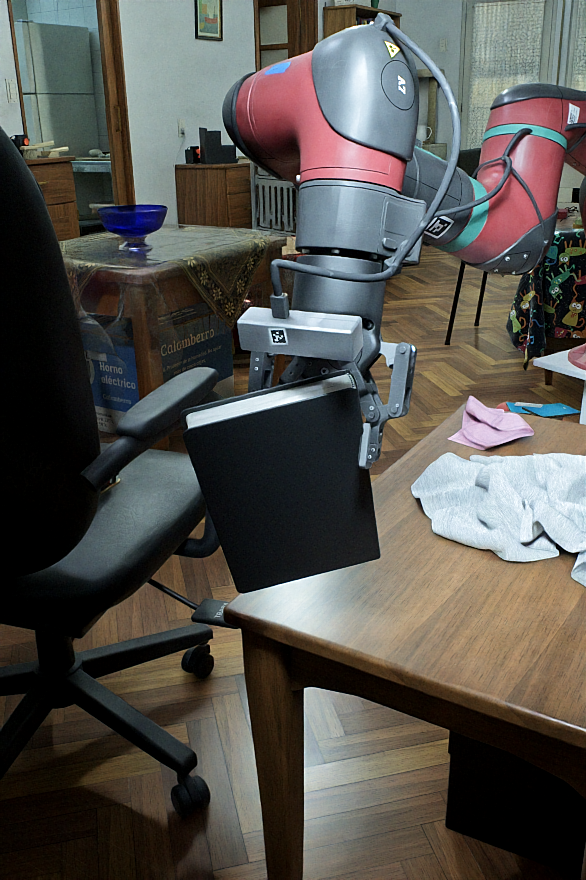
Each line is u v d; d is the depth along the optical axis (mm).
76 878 1180
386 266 644
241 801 1312
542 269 2999
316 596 862
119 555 1120
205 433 621
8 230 809
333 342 576
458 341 3868
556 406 2703
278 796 938
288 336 587
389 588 874
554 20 7182
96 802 1314
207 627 1593
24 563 1012
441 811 1284
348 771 1368
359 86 605
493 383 3273
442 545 957
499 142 976
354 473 683
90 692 1362
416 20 7798
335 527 724
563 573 894
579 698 704
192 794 1272
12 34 4219
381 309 655
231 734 1455
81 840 1244
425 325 4163
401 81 615
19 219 811
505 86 7576
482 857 1202
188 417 633
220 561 2019
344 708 1514
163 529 1205
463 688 722
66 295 876
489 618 819
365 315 638
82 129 6033
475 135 7874
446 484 1098
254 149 725
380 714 1496
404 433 2789
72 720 1495
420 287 5046
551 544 932
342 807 1296
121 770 1378
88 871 1191
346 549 748
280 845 972
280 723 887
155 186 5396
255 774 1365
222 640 1717
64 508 967
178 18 5286
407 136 627
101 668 1453
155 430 999
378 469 2515
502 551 924
